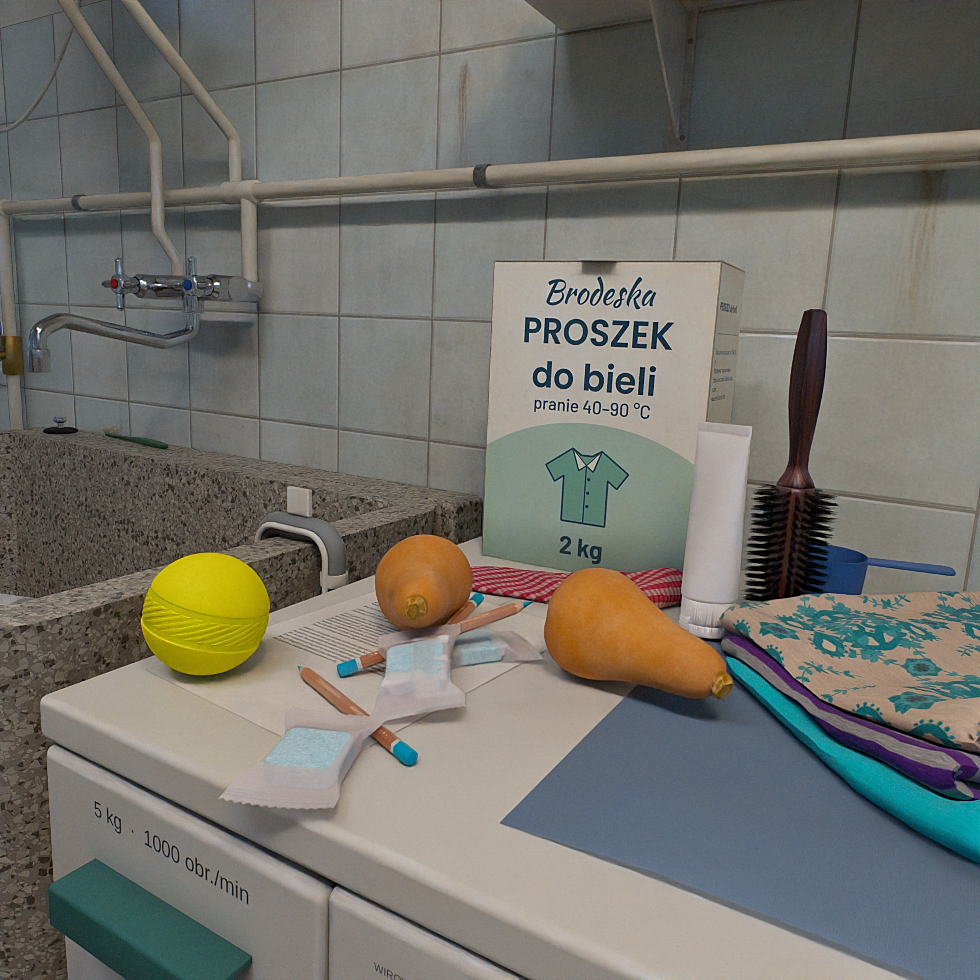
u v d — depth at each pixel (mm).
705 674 428
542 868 317
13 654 517
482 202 937
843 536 786
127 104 1060
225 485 1064
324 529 722
